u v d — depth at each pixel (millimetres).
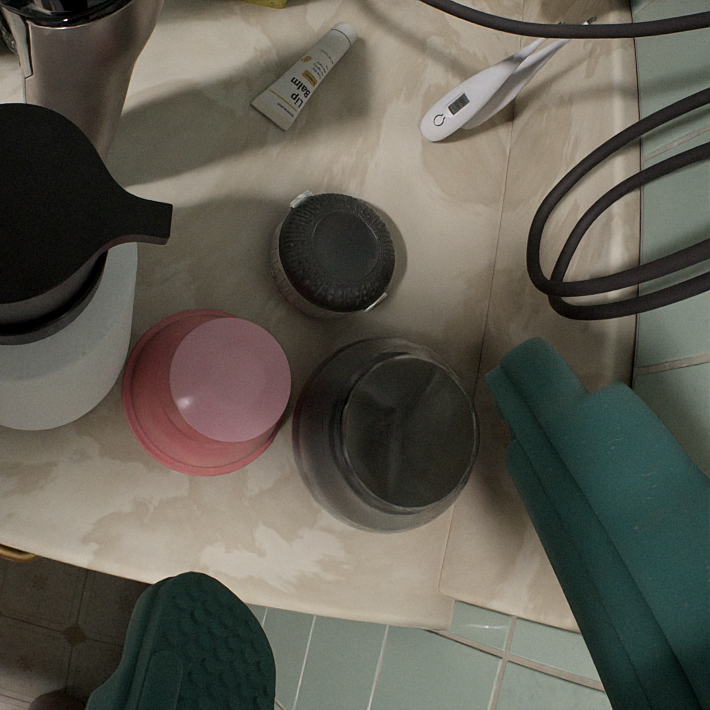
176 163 296
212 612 105
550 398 75
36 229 116
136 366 264
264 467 290
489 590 278
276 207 314
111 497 259
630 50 312
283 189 318
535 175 350
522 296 329
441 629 315
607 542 52
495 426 316
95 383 198
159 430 255
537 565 256
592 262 284
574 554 54
